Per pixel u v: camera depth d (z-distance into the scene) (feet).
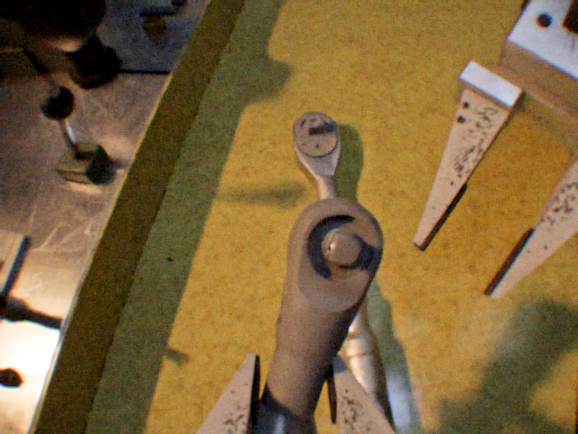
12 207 1.025
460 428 0.865
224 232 1.145
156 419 0.947
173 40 1.226
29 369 0.829
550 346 0.914
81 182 1.030
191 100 1.297
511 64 0.542
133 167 1.044
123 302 1.082
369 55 1.374
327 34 1.440
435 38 1.383
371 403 0.519
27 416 0.783
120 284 1.058
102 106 1.140
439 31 1.396
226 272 1.094
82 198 1.008
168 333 1.039
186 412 0.949
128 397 0.976
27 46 1.142
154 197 1.171
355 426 0.480
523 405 0.866
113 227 0.996
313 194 1.166
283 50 1.426
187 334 1.033
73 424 0.902
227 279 1.086
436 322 0.978
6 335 0.869
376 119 1.254
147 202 1.138
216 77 1.405
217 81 1.396
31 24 0.956
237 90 1.366
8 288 0.918
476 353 0.934
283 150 1.241
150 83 1.154
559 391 0.865
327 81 1.341
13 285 0.923
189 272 1.105
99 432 0.942
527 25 0.498
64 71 1.224
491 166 1.143
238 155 1.251
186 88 1.250
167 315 1.060
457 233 1.069
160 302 1.077
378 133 1.231
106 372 1.009
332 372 0.592
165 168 1.208
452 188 0.565
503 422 0.856
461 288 1.006
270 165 1.223
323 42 1.424
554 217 0.517
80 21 0.954
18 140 1.130
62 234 0.969
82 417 0.937
